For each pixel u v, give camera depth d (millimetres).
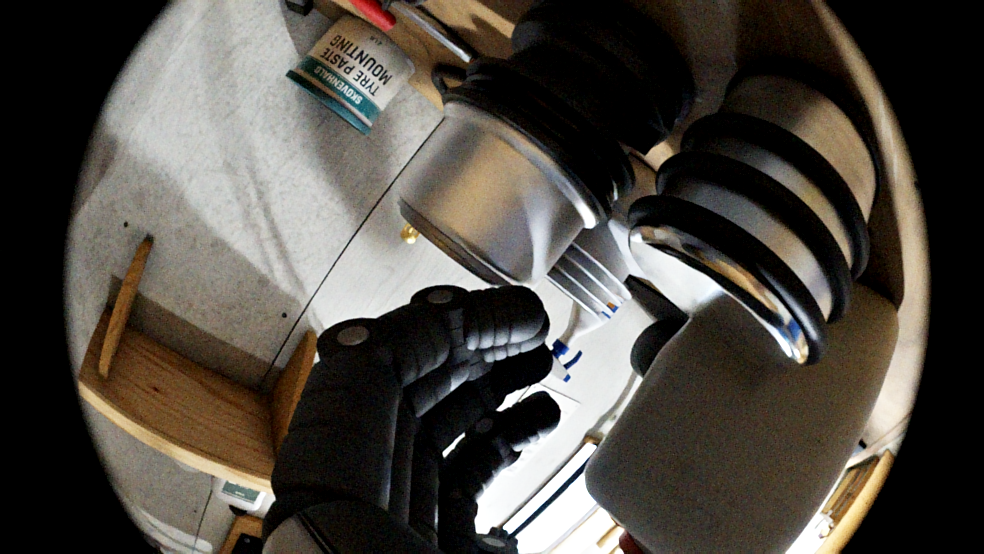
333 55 343
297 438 64
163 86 331
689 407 167
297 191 504
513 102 131
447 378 133
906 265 93
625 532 182
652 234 96
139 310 434
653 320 943
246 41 372
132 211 377
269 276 533
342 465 60
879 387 107
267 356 582
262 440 506
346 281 597
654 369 189
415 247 628
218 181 440
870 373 111
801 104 77
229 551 686
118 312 336
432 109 542
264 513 713
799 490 114
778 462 127
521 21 148
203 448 396
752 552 113
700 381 169
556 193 141
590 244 270
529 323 117
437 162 142
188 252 453
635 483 166
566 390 981
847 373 120
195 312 491
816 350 77
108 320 379
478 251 140
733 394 156
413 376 102
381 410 78
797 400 134
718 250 80
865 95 63
